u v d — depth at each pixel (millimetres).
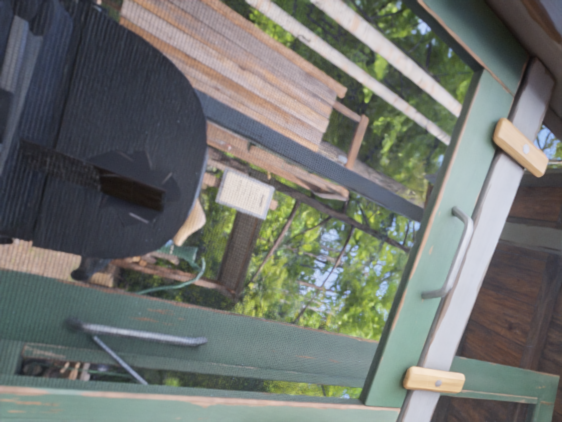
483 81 337
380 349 366
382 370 365
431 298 358
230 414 289
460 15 305
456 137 344
